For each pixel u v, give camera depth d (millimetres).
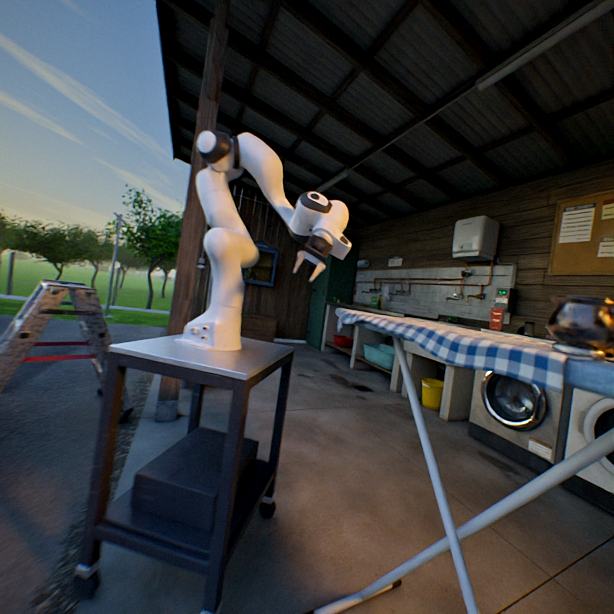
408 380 745
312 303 5483
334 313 4937
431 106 2379
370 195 4299
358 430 2090
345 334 5069
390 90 2164
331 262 5019
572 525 1404
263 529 1099
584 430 1638
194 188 1800
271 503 1143
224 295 928
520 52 1632
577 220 2309
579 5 1481
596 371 307
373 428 2164
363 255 5114
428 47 1947
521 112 2037
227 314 933
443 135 2465
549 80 1923
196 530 795
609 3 1296
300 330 5521
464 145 2584
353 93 2500
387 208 4401
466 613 902
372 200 4260
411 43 1937
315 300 5376
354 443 1886
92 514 774
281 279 5279
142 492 832
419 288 3778
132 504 836
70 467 1275
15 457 1284
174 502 815
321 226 842
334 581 939
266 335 4764
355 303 5125
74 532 974
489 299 2894
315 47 2164
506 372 374
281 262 5260
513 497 542
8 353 1350
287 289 5346
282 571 946
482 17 1679
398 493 1442
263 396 2464
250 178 4536
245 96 2774
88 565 772
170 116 3385
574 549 1247
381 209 4348
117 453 1421
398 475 1599
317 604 861
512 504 542
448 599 938
